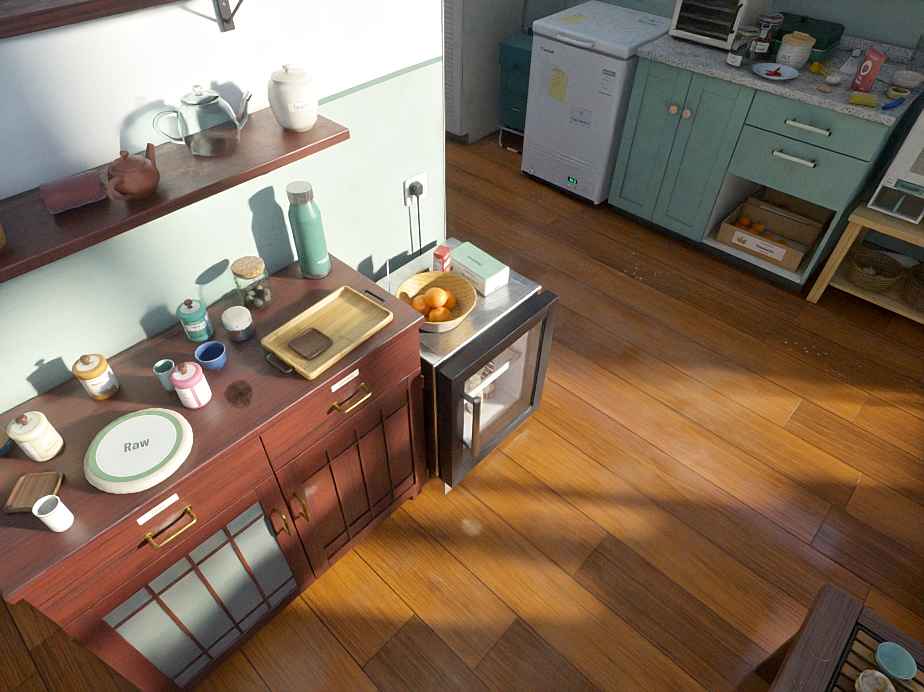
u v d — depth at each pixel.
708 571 1.789
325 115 1.385
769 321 2.592
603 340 2.502
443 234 1.961
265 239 1.435
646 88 2.663
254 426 1.152
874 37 2.472
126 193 0.971
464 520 1.904
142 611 1.198
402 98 1.534
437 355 1.542
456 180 3.456
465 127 3.676
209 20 1.095
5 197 0.998
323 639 1.645
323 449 1.374
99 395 1.187
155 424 1.121
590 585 1.756
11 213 0.959
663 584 1.760
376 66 1.423
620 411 2.228
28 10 0.743
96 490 1.050
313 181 1.455
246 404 1.191
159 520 1.094
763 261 2.741
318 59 1.299
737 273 2.835
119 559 1.068
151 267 1.253
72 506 1.027
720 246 2.827
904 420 2.205
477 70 3.500
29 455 1.077
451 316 1.643
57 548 0.973
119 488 1.029
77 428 1.147
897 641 1.197
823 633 1.207
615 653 1.623
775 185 2.485
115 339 1.275
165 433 1.107
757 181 2.528
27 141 0.981
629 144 2.861
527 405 2.036
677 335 2.526
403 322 1.368
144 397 1.203
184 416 1.168
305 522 1.477
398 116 1.554
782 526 1.896
